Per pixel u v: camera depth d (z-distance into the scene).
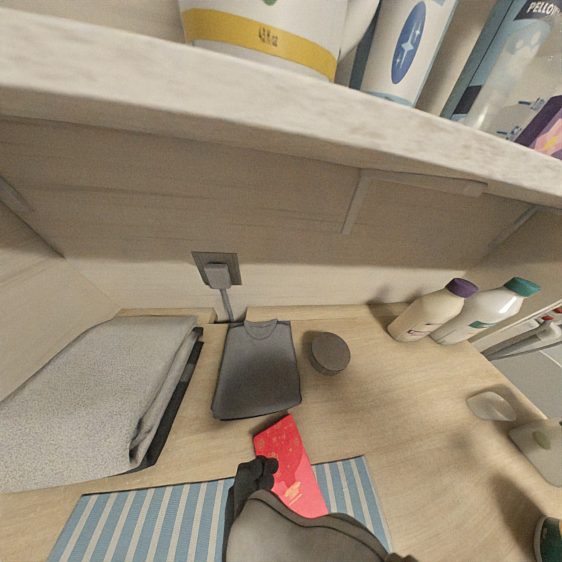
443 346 0.494
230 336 0.396
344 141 0.076
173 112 0.063
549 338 0.457
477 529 0.220
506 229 0.426
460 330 0.435
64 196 0.248
